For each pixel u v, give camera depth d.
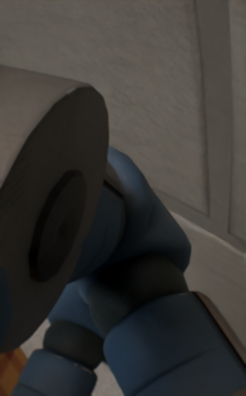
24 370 0.099
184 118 0.159
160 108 0.165
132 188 0.070
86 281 0.072
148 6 0.127
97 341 0.105
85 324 0.106
